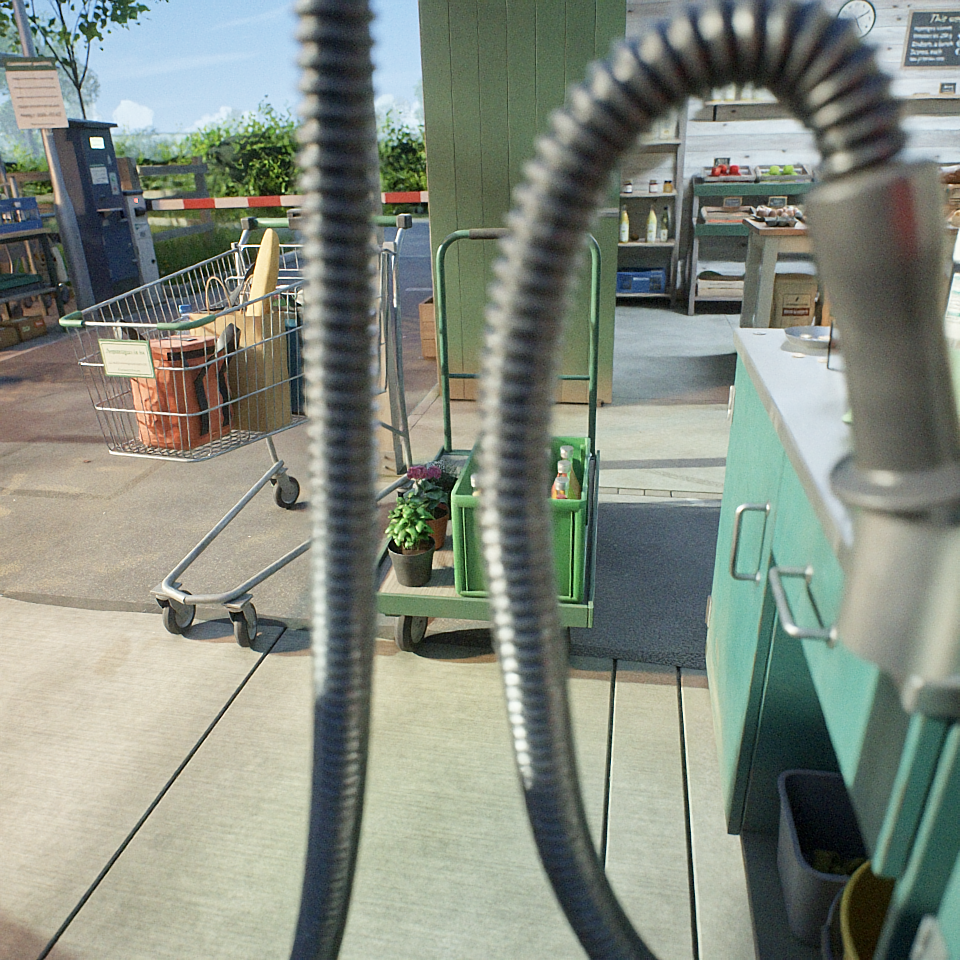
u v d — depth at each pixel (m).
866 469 0.413
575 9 3.112
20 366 5.026
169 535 2.635
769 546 1.062
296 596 2.240
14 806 1.521
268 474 2.644
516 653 0.500
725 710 1.388
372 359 0.461
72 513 2.830
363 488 0.490
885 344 0.373
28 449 3.503
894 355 0.373
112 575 2.387
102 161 6.250
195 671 1.922
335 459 0.480
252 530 2.651
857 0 5.310
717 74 0.346
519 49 3.215
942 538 0.393
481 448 0.465
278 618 2.133
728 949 1.203
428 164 3.532
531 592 0.479
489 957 1.205
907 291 0.357
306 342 2.053
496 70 3.266
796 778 1.169
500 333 0.420
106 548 2.559
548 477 0.461
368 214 0.426
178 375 1.707
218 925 1.270
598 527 2.588
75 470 3.236
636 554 2.407
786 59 0.337
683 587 2.216
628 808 1.476
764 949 1.075
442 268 2.381
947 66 5.366
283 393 1.989
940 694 0.486
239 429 1.811
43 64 5.530
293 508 2.809
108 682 1.889
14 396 4.350
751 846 1.239
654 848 1.387
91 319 6.293
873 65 0.333
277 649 1.999
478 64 3.271
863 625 0.441
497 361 0.424
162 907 1.303
